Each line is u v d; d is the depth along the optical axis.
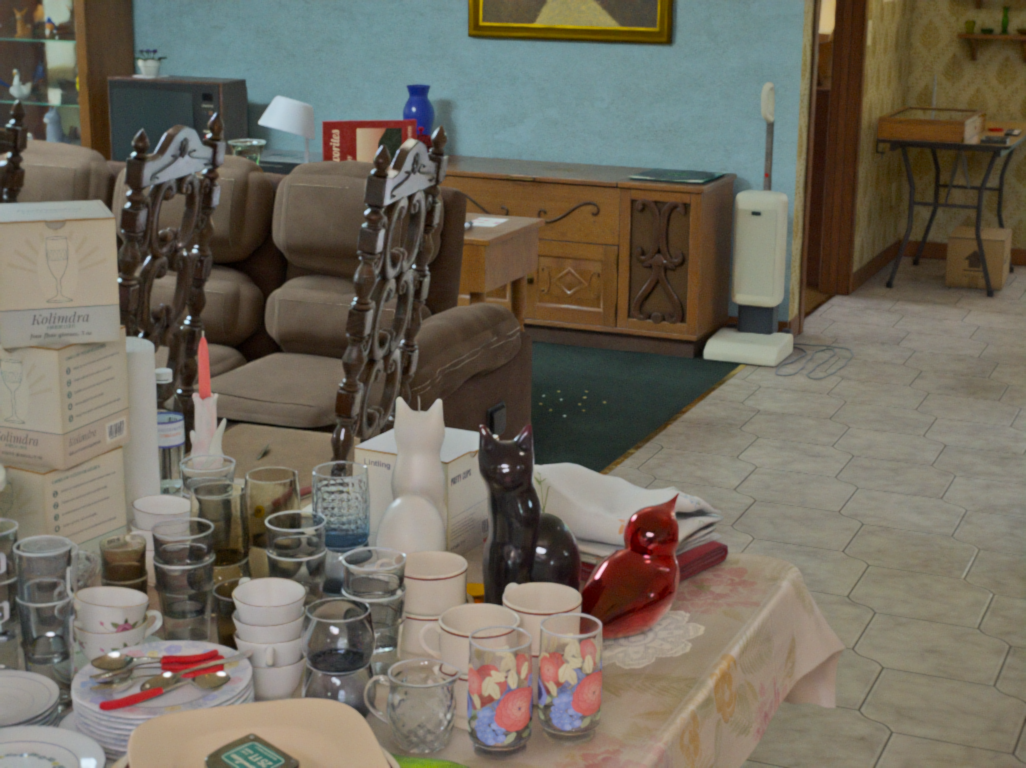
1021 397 6.572
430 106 7.602
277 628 2.079
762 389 6.647
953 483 5.537
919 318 7.900
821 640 2.623
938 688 4.033
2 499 2.498
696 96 7.328
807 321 7.814
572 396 6.518
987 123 8.937
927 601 4.557
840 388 6.674
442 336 4.549
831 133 8.227
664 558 2.367
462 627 2.123
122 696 1.993
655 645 2.320
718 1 7.200
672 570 2.368
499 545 2.280
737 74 7.238
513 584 2.191
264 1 8.029
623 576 2.319
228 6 8.109
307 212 5.032
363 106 7.951
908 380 6.804
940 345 7.387
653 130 7.435
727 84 7.264
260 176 5.175
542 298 7.294
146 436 2.736
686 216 6.974
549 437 5.990
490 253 5.506
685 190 6.922
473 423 4.726
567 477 2.609
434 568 2.305
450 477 2.583
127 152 7.937
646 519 2.365
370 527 2.660
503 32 7.568
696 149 7.380
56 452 2.458
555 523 2.309
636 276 7.116
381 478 2.631
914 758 3.690
